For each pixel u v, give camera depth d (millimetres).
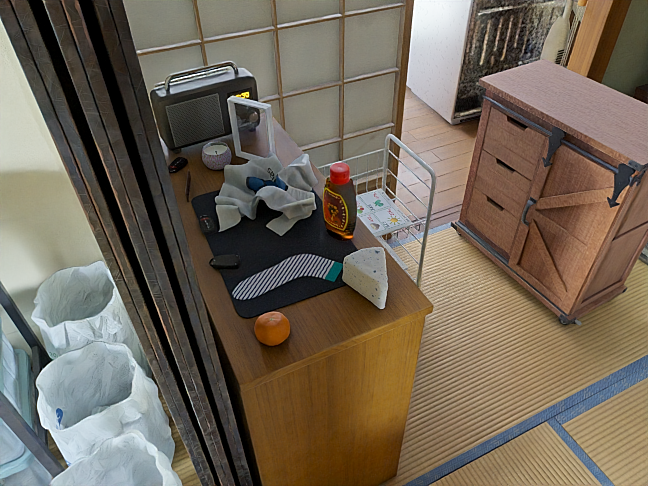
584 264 1696
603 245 1623
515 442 1588
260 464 1088
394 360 1070
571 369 1780
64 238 1571
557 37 2491
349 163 1951
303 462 1176
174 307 551
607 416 1648
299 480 1227
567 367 1787
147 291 867
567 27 2469
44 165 1409
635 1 2054
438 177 2650
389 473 1477
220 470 813
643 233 1763
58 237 1560
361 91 1772
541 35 2858
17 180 1401
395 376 1117
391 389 1147
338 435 1171
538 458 1550
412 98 3310
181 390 879
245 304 991
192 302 609
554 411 1663
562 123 1565
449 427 1629
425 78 3127
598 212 1587
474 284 2086
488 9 2633
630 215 1608
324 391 1019
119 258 520
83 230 1583
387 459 1401
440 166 2724
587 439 1592
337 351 933
